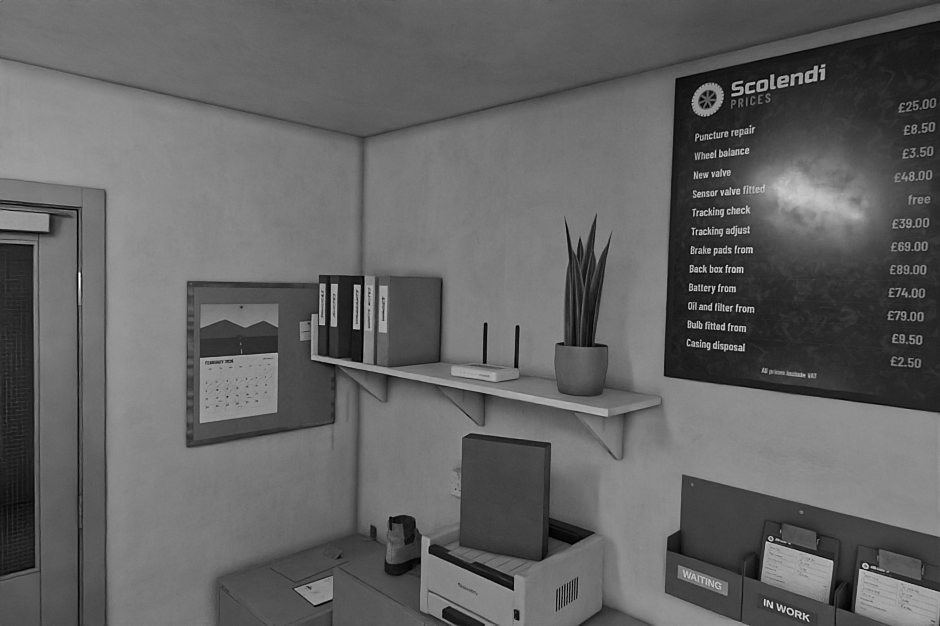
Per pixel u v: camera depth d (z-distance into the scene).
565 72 1.786
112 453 2.049
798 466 1.501
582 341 1.729
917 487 1.338
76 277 1.953
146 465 2.125
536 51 1.630
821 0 1.302
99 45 1.668
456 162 2.295
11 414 1.871
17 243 1.845
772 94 1.516
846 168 1.409
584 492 1.927
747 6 1.339
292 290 2.467
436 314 2.334
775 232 1.516
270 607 2.093
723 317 1.607
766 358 1.535
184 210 2.172
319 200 2.547
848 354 1.412
